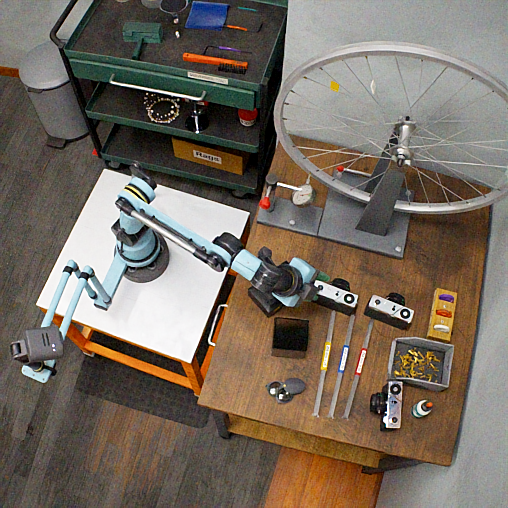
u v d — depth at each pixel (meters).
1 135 2.696
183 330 1.641
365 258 1.518
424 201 1.584
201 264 1.716
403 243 1.511
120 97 2.224
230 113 2.191
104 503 2.070
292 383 1.377
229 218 1.773
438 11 1.120
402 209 1.462
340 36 1.281
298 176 1.609
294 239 1.537
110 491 2.088
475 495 1.130
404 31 1.206
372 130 1.571
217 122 2.175
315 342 1.433
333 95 1.484
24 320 2.342
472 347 1.427
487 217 1.567
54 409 2.205
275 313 1.461
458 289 1.486
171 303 1.671
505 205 1.483
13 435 2.160
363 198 1.474
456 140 1.495
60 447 2.148
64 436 2.165
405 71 1.322
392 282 1.493
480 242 1.538
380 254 1.517
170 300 1.674
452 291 1.484
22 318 2.345
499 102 1.308
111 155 2.426
